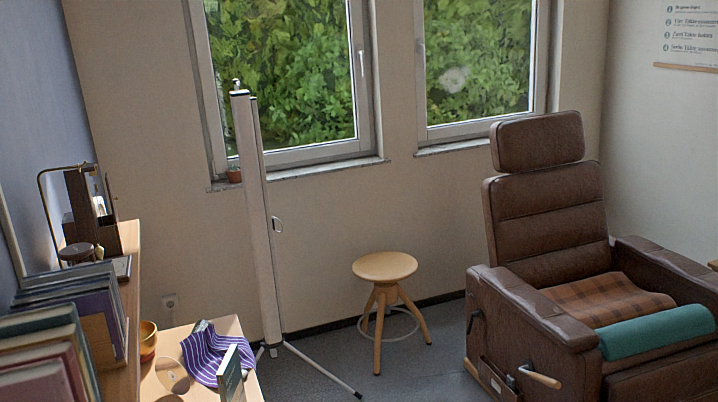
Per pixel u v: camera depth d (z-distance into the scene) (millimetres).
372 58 2965
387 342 3128
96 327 907
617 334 2118
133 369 932
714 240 2882
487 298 2512
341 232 3117
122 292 1189
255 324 3109
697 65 2793
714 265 2446
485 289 2518
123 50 2500
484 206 2623
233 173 2802
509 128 2543
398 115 3026
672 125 2998
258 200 2347
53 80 1832
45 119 1590
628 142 3304
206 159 2759
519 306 2251
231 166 2821
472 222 3387
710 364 2145
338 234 3115
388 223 3199
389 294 2884
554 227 2628
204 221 2845
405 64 2954
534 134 2574
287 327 3180
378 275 2771
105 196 2627
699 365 2128
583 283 2536
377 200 3133
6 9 1371
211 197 2821
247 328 3100
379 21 2841
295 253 3063
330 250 3127
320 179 2985
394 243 3250
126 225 1557
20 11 1526
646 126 3160
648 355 2135
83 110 2422
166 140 2671
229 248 2931
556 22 3237
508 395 2409
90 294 900
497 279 2427
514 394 2359
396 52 2919
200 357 1696
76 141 2072
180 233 2823
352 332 3245
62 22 2285
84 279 959
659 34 2968
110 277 964
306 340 3201
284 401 2730
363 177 3064
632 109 3233
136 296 1169
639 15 3073
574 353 2014
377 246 3219
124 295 1176
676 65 2897
